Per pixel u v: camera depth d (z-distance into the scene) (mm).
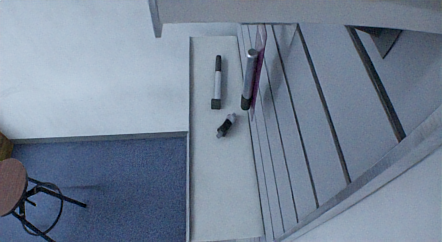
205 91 970
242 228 721
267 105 639
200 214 734
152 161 1903
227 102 950
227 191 774
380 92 224
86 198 1722
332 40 302
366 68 240
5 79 1299
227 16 119
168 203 1750
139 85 1489
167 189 1801
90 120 1730
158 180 1831
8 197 1079
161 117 1785
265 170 686
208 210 742
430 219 191
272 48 574
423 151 184
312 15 122
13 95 1419
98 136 1912
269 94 615
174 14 115
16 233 1537
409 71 181
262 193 734
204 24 1186
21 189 1108
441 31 133
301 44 402
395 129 204
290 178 481
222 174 802
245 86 557
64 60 1261
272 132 600
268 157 647
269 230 661
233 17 120
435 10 121
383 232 257
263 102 681
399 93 194
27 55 1192
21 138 1831
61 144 1920
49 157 1855
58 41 1157
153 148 1959
